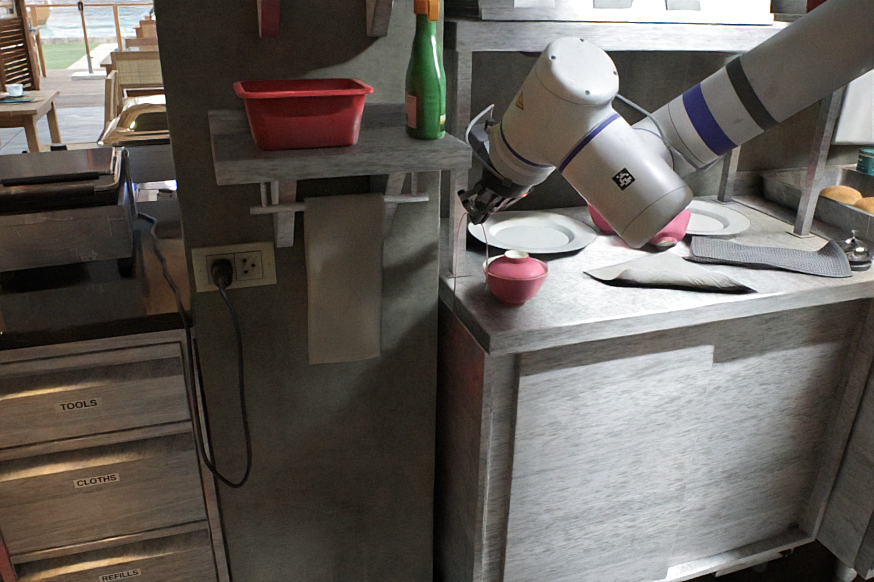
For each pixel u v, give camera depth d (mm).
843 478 1566
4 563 1141
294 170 861
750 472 1508
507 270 1136
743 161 1837
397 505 1349
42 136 6540
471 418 1213
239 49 941
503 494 1281
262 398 1163
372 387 1224
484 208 1058
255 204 1032
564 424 1238
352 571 1380
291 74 976
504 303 1182
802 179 1858
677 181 819
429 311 1201
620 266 1351
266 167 848
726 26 1250
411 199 995
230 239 1041
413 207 1115
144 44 6574
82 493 1136
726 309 1222
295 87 952
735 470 1488
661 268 1347
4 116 3563
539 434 1228
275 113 855
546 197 1687
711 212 1643
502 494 1281
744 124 859
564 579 1409
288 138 877
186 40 916
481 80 1520
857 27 757
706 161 917
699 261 1374
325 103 868
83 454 1132
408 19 998
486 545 1320
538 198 1681
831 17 774
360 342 1040
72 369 1081
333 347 1031
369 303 1021
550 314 1152
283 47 959
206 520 1237
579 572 1415
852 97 1607
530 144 870
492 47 1127
